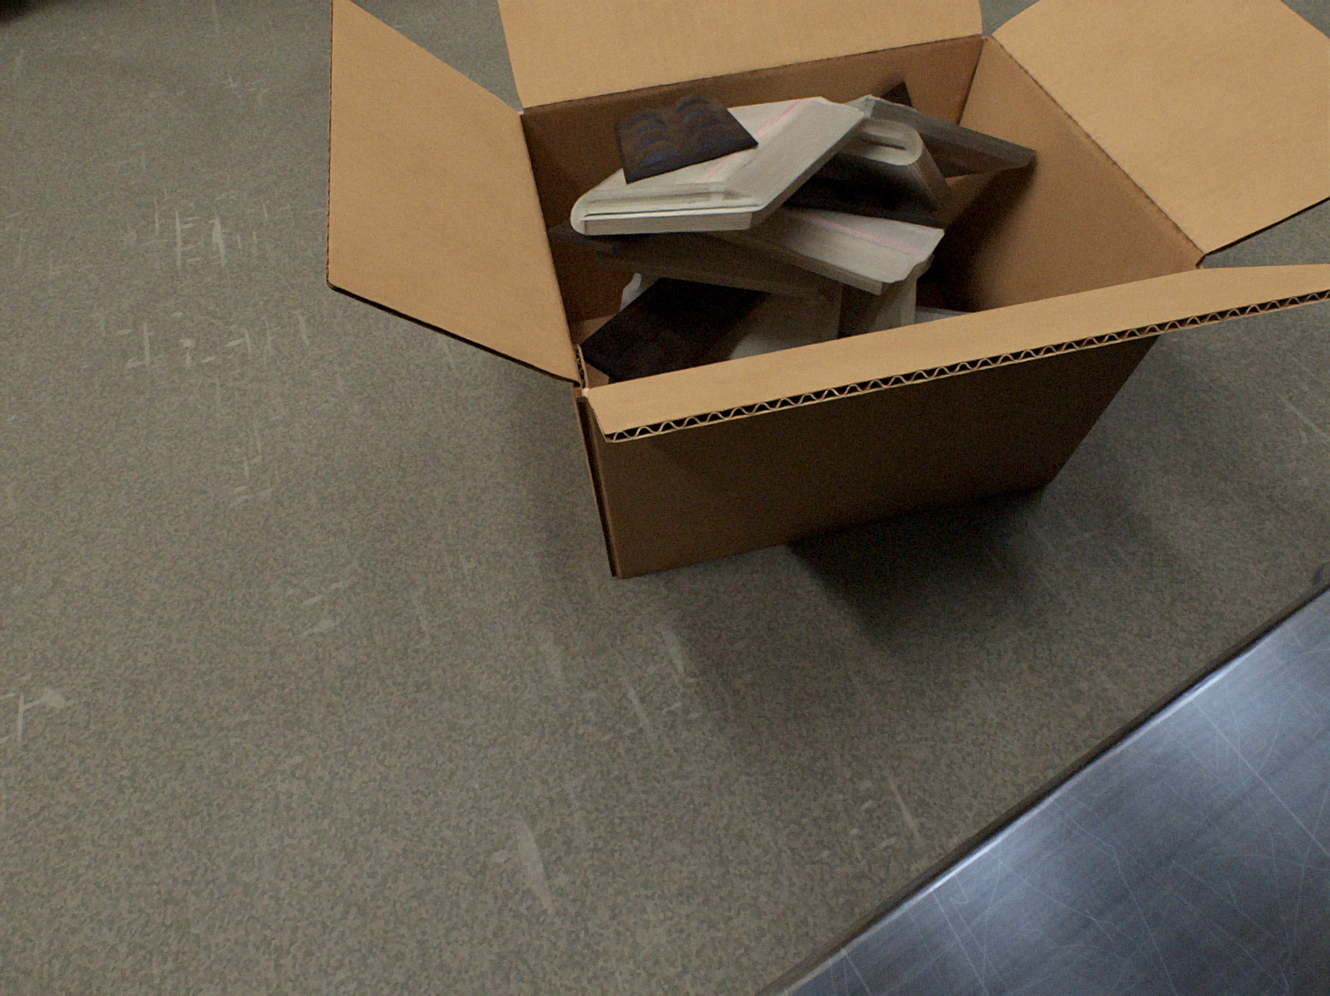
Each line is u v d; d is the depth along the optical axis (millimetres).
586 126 466
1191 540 485
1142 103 400
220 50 873
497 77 816
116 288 658
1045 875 191
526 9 447
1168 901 187
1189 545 483
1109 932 184
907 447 428
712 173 328
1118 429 534
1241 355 566
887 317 444
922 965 182
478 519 515
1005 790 409
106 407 584
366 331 616
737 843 401
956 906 188
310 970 377
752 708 439
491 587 487
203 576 500
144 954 384
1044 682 440
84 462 556
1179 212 367
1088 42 432
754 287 393
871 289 359
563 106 453
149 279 662
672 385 289
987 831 207
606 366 412
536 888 393
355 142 314
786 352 325
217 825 416
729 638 462
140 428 571
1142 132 394
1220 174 365
